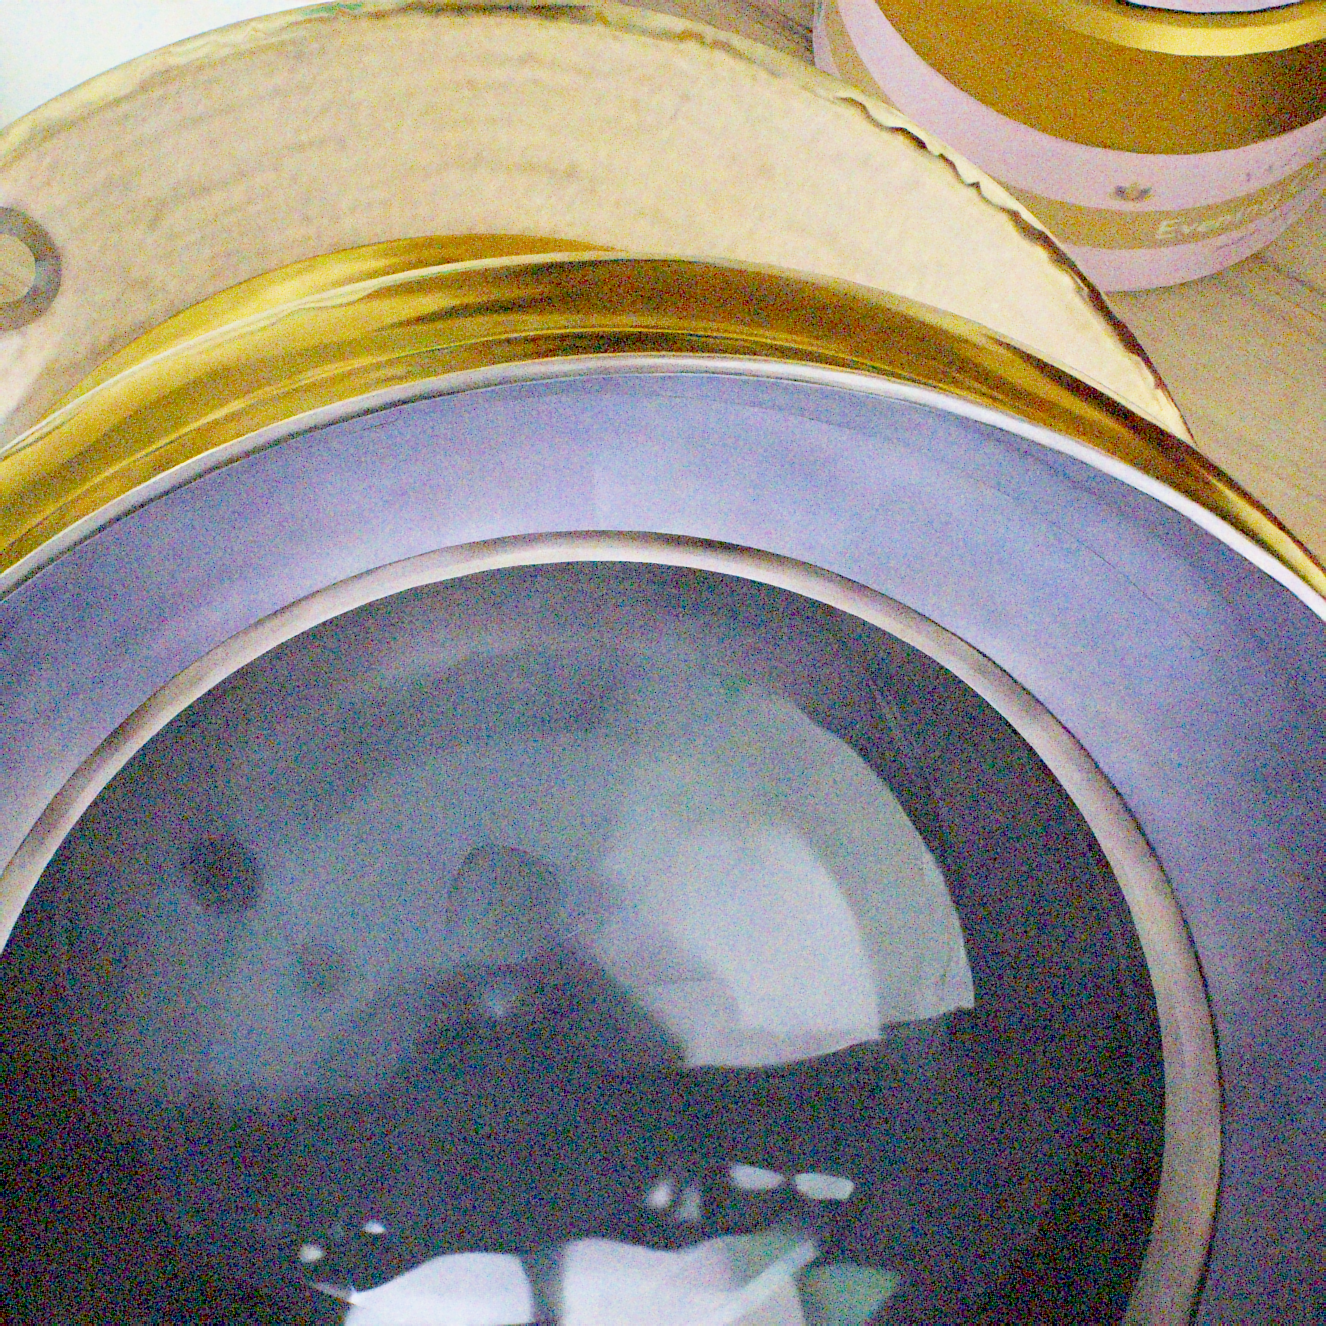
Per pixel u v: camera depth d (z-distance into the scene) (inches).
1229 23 9.88
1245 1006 4.48
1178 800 4.40
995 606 4.31
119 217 6.42
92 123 6.38
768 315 3.95
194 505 4.03
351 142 6.46
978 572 4.27
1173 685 4.30
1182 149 10.46
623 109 6.53
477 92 6.48
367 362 3.87
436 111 6.47
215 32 6.42
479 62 6.47
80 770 4.23
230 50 6.40
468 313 3.90
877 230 6.65
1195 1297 4.60
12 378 6.45
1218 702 4.29
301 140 6.45
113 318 6.46
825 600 4.35
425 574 4.26
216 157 6.43
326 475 4.08
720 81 6.55
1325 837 4.32
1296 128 10.55
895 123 6.64
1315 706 4.20
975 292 6.70
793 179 6.60
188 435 3.81
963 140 10.83
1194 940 4.49
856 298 3.99
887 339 3.98
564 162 6.53
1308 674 4.08
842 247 6.64
